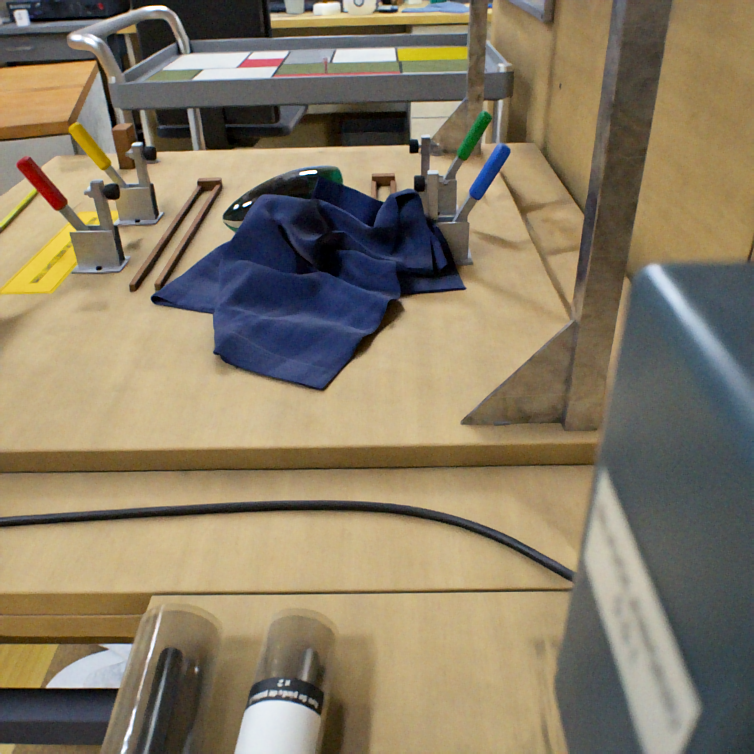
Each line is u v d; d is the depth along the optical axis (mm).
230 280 554
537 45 1027
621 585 90
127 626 358
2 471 420
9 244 732
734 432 61
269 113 2270
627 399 87
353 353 488
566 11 859
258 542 369
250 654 312
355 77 1042
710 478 65
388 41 1415
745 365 65
